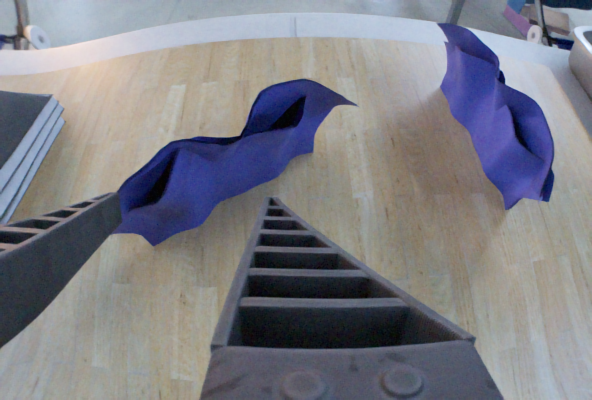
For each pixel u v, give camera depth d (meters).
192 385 0.132
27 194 0.173
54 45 1.427
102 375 0.128
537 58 0.270
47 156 0.188
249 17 0.268
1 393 0.122
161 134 0.197
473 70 0.174
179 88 0.217
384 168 0.191
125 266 0.157
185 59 0.232
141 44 0.249
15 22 1.529
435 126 0.208
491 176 0.187
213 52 0.236
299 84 0.138
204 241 0.166
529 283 0.160
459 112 0.206
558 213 0.182
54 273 0.062
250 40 0.244
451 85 0.211
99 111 0.207
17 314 0.050
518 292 0.157
